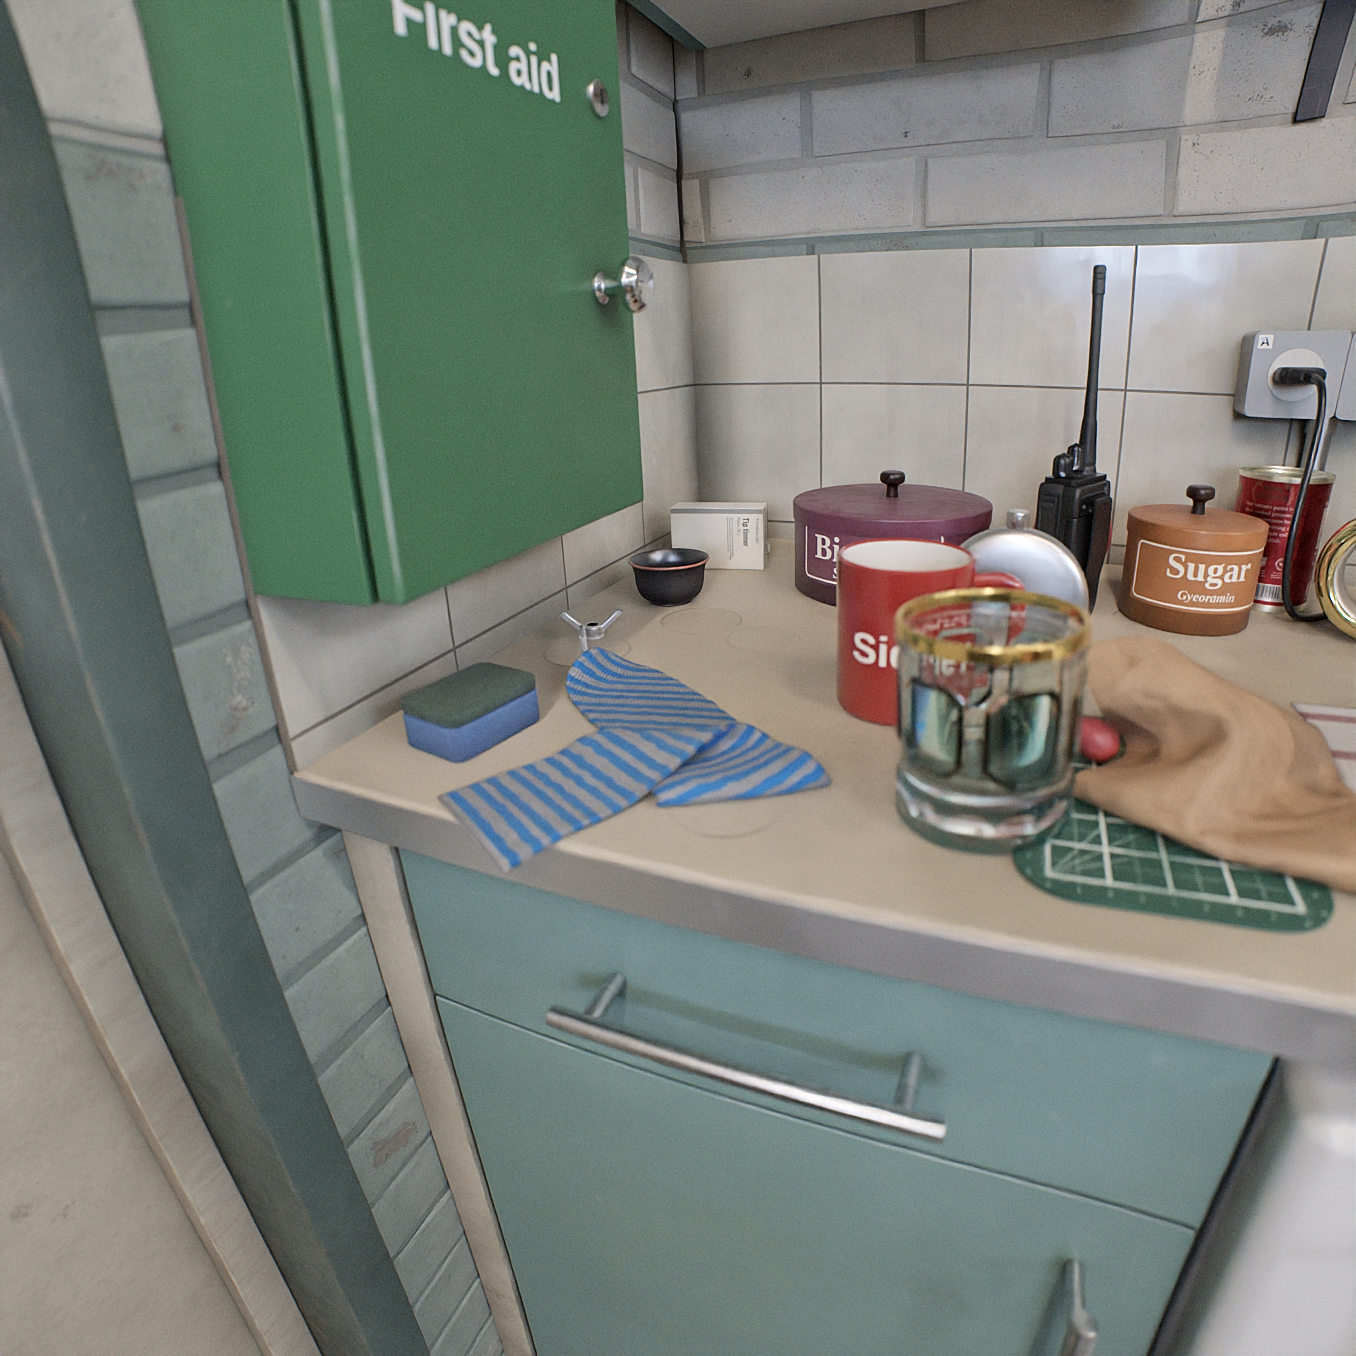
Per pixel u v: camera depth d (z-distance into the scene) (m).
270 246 0.314
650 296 0.464
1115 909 0.292
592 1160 0.508
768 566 0.786
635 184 0.721
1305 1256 0.277
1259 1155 0.294
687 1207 0.484
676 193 0.796
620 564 0.762
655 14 0.645
